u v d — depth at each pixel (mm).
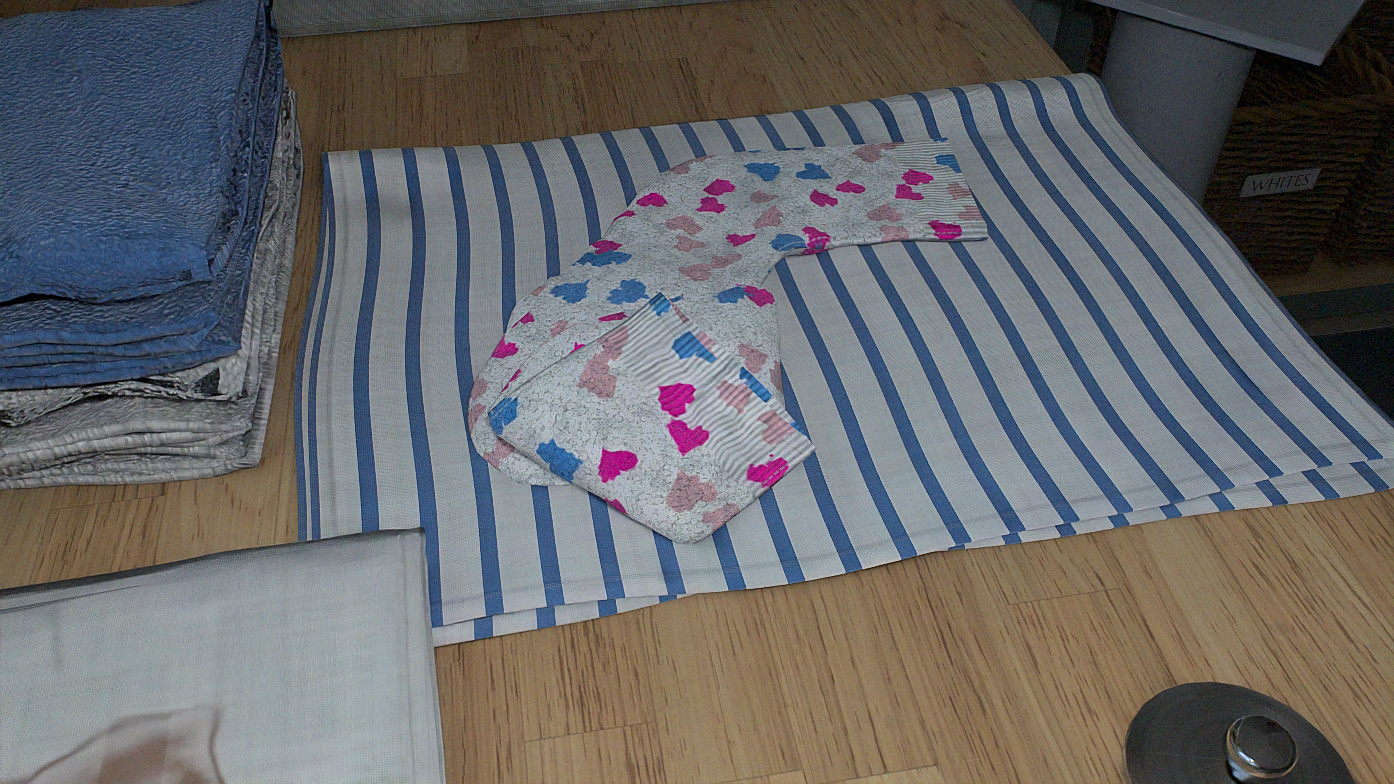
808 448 430
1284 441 459
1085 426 467
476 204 579
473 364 495
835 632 400
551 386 424
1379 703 379
